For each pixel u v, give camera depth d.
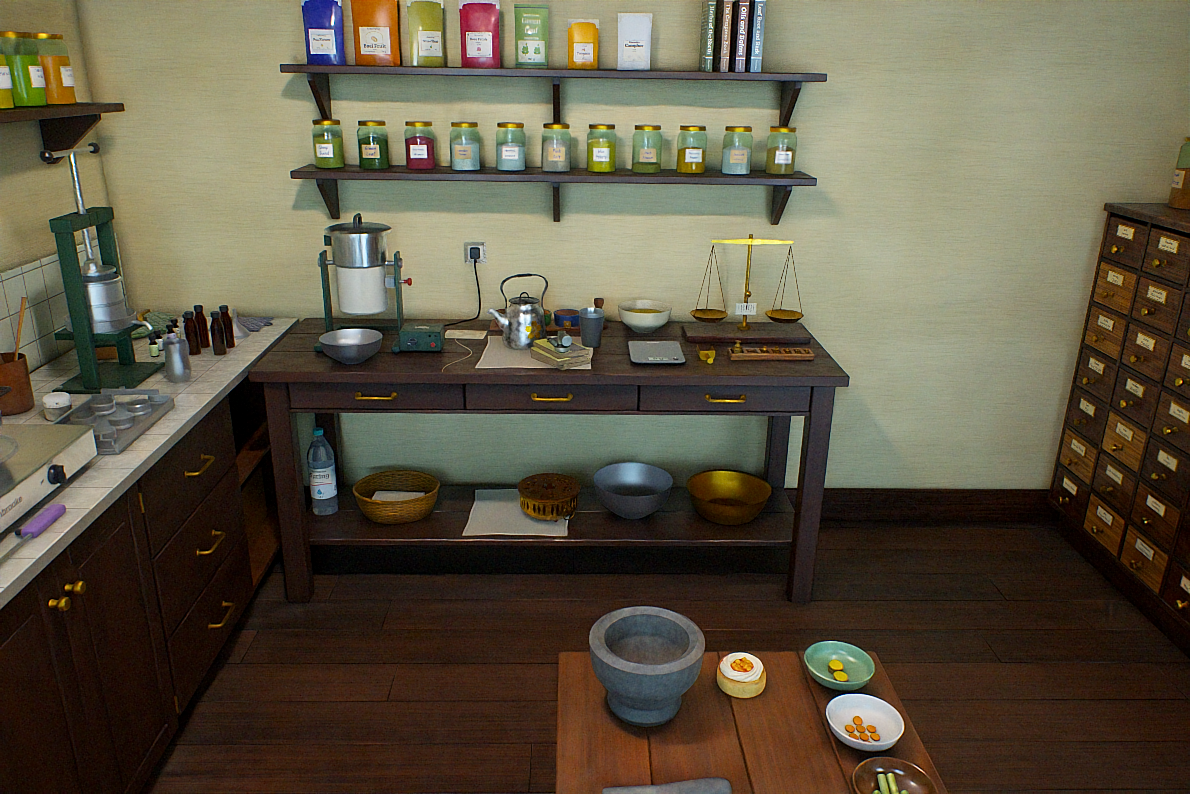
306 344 2.969
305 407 2.783
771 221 3.207
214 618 2.565
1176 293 2.805
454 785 2.262
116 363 2.713
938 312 3.353
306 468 3.508
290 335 3.064
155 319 3.135
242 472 2.909
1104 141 3.153
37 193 2.720
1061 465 3.450
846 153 3.146
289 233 3.194
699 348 2.999
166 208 3.154
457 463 3.517
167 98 3.030
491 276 3.265
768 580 3.198
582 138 3.107
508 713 2.518
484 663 2.730
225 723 2.461
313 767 2.312
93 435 2.039
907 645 2.848
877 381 3.441
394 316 3.308
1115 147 3.161
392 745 2.392
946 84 3.075
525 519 3.169
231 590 2.692
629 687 1.641
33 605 1.706
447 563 3.271
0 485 1.739
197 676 2.450
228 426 2.660
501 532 3.077
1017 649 2.837
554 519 3.133
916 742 1.684
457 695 2.586
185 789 2.235
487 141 3.103
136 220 3.166
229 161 3.105
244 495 3.164
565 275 3.270
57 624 1.776
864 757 1.645
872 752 1.657
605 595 3.089
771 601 3.071
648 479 3.318
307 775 2.286
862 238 3.250
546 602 3.042
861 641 2.864
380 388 2.768
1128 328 3.045
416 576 3.183
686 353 2.944
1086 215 3.241
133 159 3.095
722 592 3.119
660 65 3.031
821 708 1.769
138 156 3.092
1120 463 3.081
